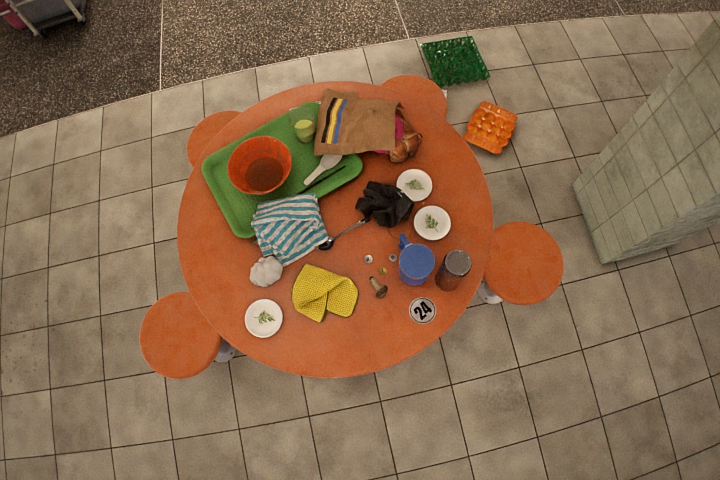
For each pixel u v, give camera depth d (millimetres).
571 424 1716
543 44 2341
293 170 1254
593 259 1940
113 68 2342
